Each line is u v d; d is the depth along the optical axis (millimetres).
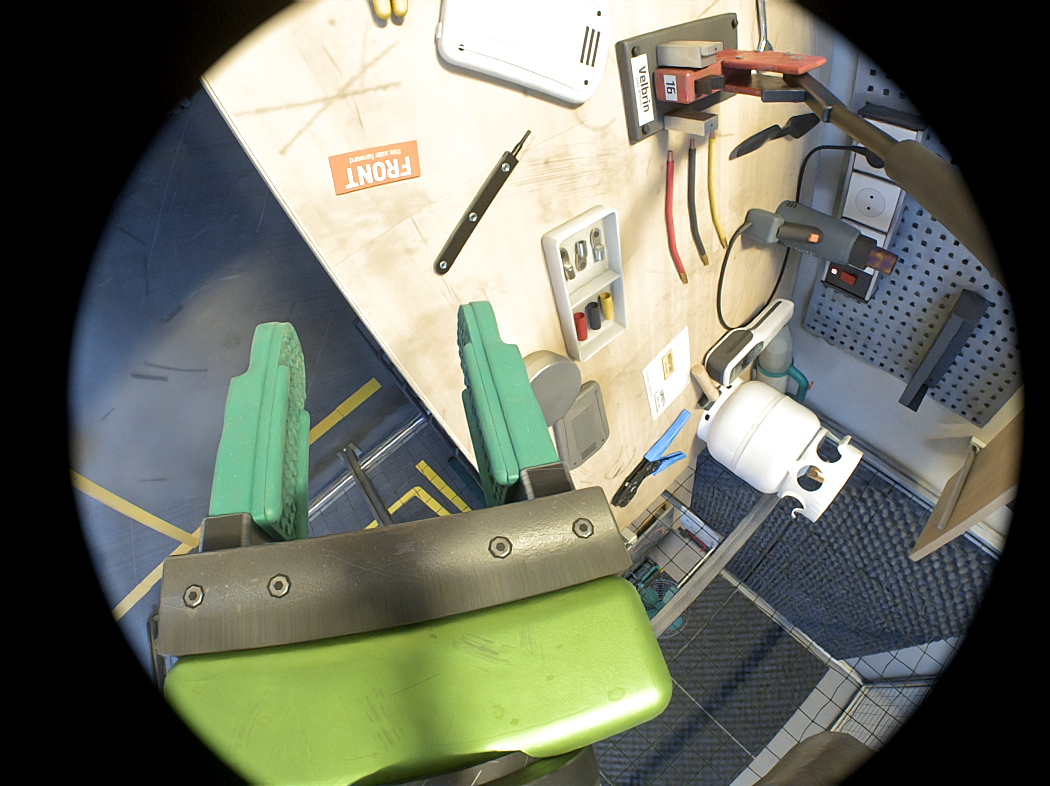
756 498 1571
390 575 72
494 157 276
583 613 73
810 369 974
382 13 170
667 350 599
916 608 1092
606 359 511
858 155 500
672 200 415
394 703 58
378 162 228
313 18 158
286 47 159
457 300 328
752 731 1817
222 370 979
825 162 610
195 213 747
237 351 984
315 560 71
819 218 555
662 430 757
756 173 505
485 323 132
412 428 1374
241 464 88
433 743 55
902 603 1148
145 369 830
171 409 924
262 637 60
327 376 1213
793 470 722
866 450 942
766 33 351
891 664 1468
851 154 509
